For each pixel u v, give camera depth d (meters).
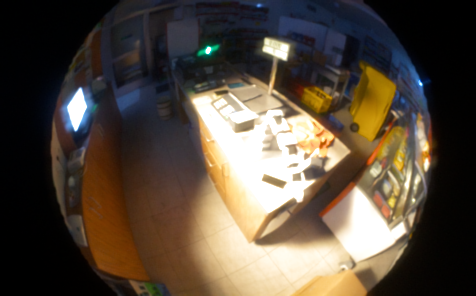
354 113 2.469
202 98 1.128
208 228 1.343
